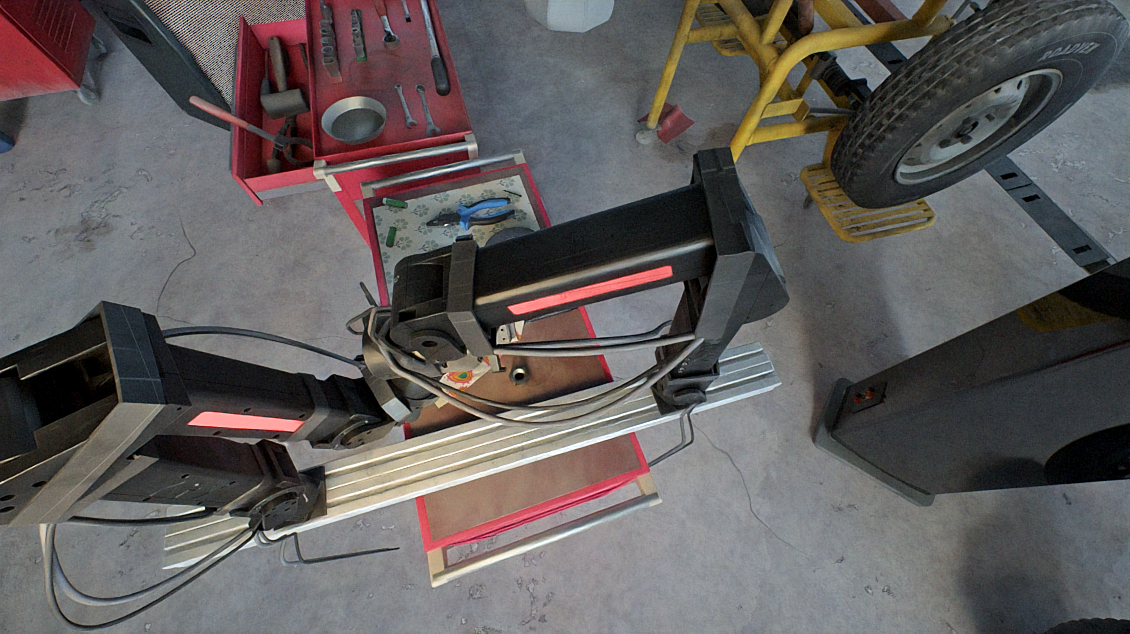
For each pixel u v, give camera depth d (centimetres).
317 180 103.2
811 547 133.3
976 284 176.9
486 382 72.3
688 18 154.0
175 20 160.8
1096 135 217.7
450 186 90.5
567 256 29.4
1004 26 90.8
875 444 130.2
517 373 73.1
